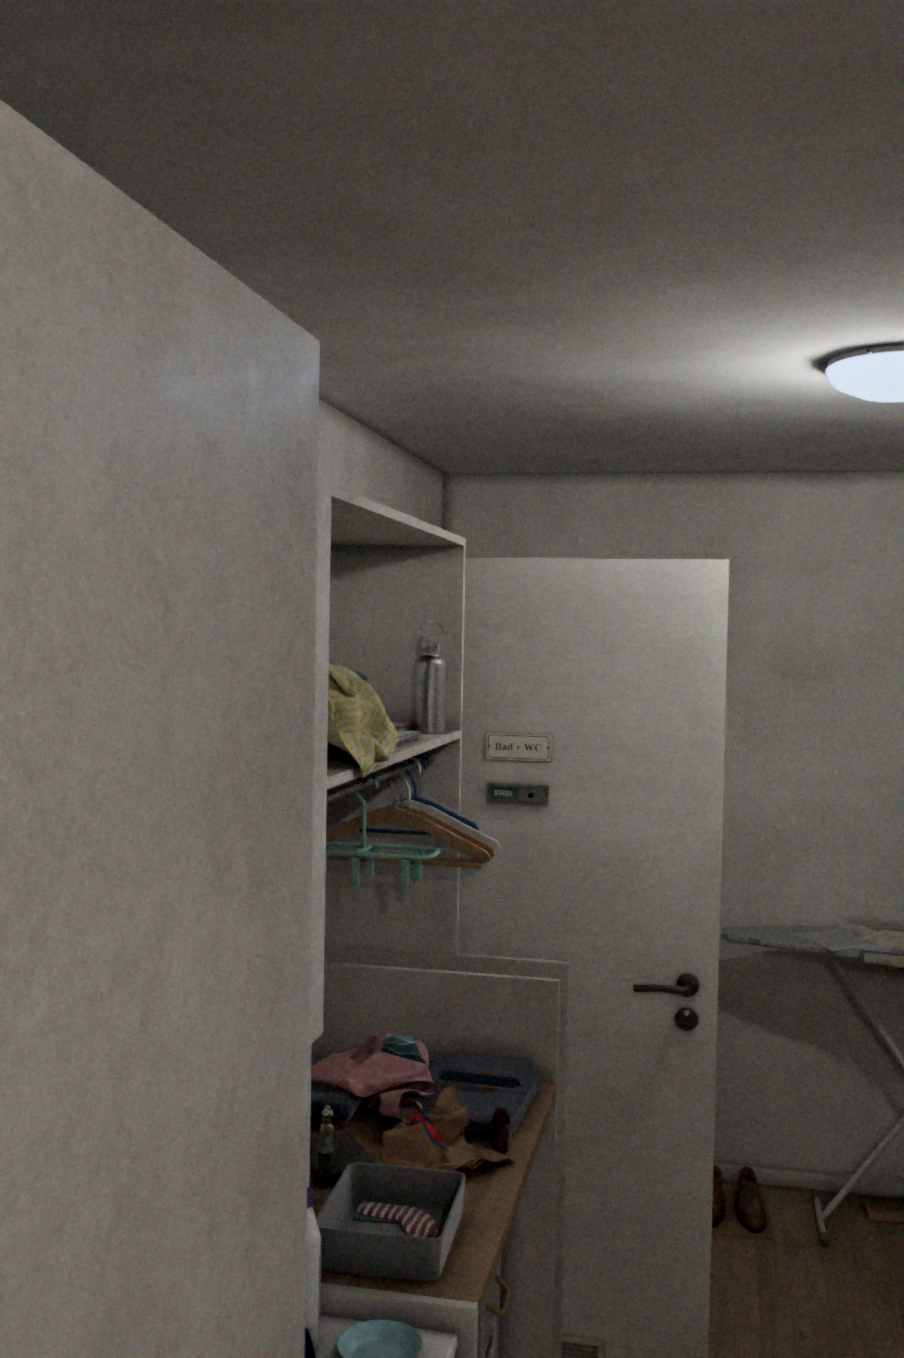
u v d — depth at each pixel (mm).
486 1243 1987
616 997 2910
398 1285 1854
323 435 3068
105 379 731
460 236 1777
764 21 1144
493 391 2901
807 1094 4232
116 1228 772
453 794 2896
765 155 1459
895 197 1589
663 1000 2888
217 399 895
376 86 1295
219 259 1909
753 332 2299
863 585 4150
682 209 1648
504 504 4385
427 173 1537
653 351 2466
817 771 4196
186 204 1665
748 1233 3902
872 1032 4184
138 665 782
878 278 1944
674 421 3255
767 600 4214
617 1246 2926
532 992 2717
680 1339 2902
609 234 1756
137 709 782
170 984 841
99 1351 754
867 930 4029
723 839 4265
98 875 738
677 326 2266
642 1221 2913
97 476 725
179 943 854
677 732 2865
